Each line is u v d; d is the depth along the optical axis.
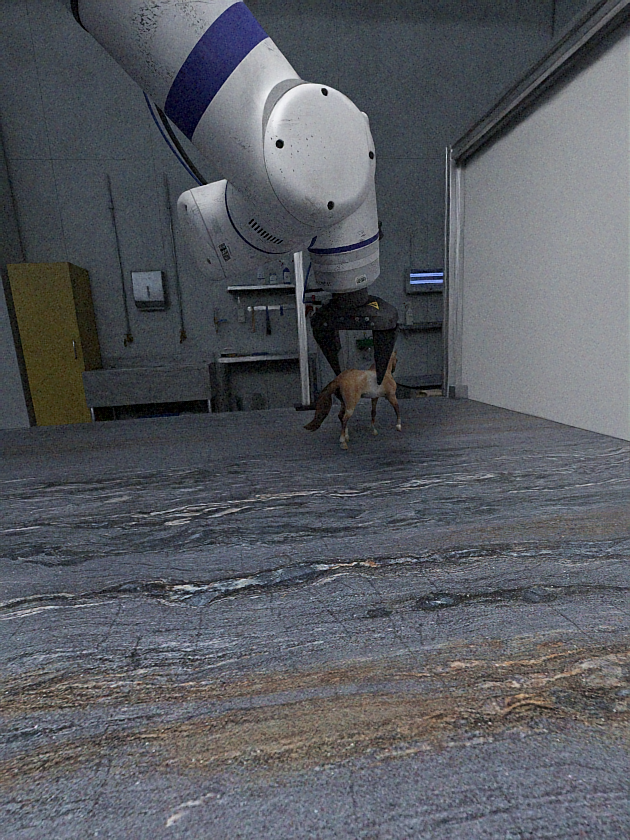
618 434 0.657
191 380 3.914
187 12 0.282
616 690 0.208
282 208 0.341
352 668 0.231
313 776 0.175
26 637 0.271
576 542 0.351
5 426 3.916
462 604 0.280
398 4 4.087
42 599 0.312
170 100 0.317
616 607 0.269
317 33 4.042
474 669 0.226
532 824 0.154
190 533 0.408
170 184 4.123
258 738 0.193
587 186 0.678
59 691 0.226
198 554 0.366
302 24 4.011
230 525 0.421
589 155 0.669
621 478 0.489
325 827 0.157
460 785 0.169
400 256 4.554
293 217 0.346
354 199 0.341
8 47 3.742
